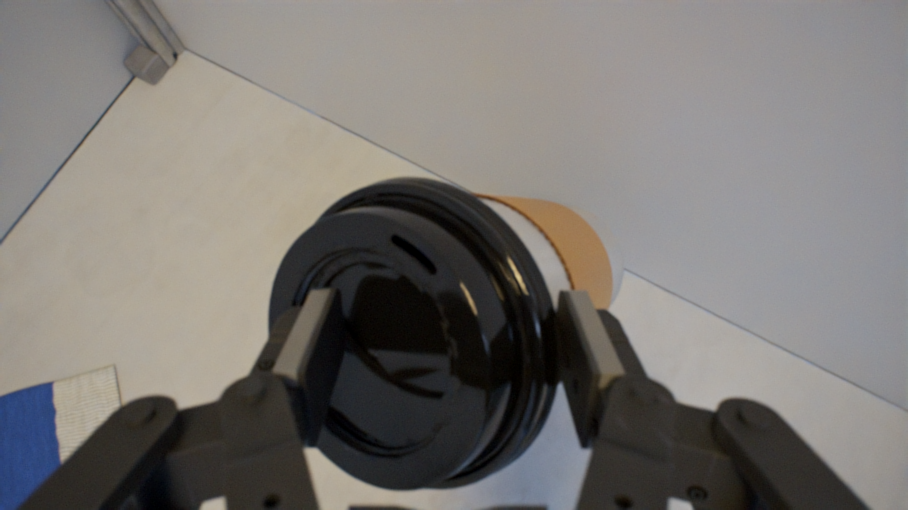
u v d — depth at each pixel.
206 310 0.350
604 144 0.250
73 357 0.337
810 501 0.078
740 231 0.261
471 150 0.323
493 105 0.266
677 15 0.168
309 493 0.073
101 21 0.346
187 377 0.338
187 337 0.344
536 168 0.304
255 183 0.375
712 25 0.165
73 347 0.338
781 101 0.178
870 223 0.211
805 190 0.212
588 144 0.256
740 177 0.224
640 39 0.183
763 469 0.083
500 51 0.225
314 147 0.385
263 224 0.368
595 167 0.272
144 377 0.336
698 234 0.283
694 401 0.352
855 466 0.347
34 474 0.315
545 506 0.079
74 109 0.358
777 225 0.242
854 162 0.187
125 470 0.082
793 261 0.262
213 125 0.385
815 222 0.227
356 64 0.296
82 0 0.327
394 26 0.246
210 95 0.392
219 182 0.374
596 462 0.078
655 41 0.181
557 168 0.292
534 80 0.232
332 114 0.378
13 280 0.347
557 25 0.196
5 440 0.319
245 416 0.093
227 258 0.360
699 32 0.169
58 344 0.338
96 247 0.356
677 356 0.360
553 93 0.234
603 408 0.104
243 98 0.393
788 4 0.147
